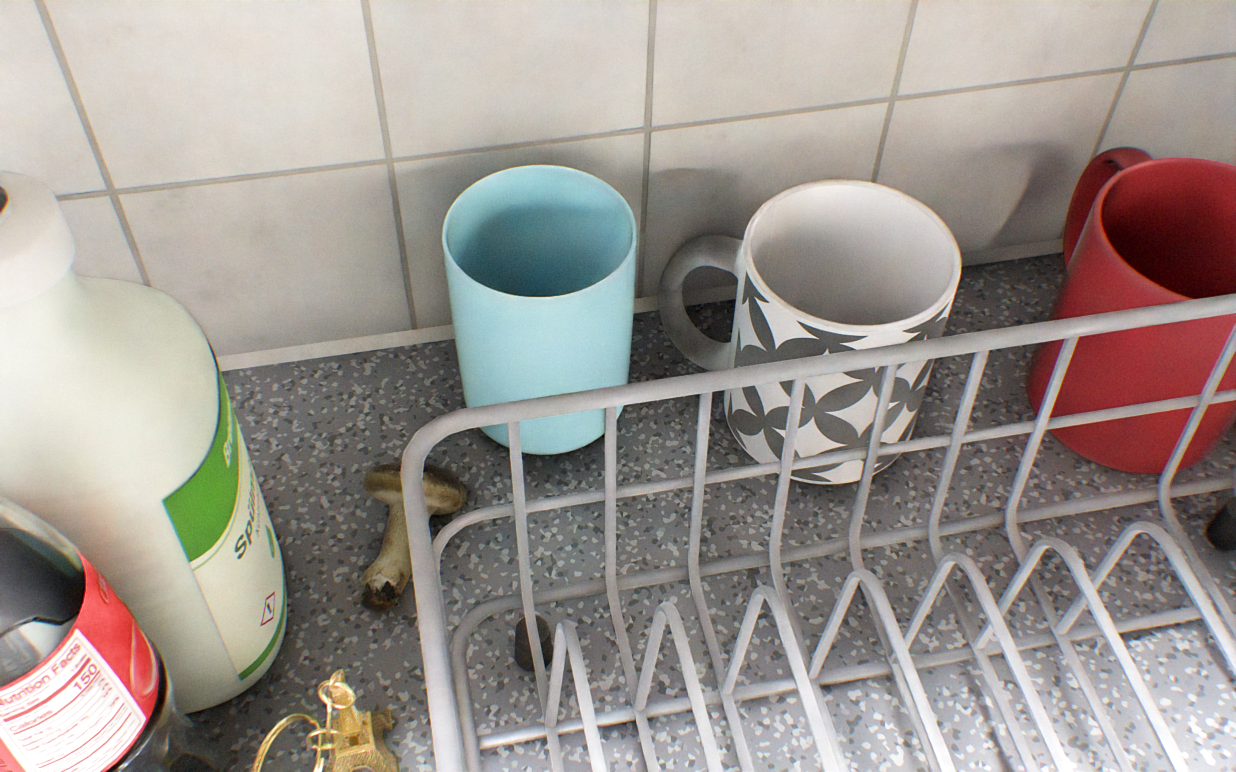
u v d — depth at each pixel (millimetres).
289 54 449
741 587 492
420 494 366
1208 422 505
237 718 455
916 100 524
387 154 490
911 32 498
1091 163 548
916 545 505
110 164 469
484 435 536
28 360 342
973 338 406
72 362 346
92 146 462
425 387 552
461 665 442
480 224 494
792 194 494
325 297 540
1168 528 513
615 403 391
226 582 411
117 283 377
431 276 543
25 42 427
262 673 459
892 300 529
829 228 515
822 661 435
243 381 552
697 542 454
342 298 543
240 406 543
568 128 498
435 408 544
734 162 529
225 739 450
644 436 537
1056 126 552
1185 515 517
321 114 470
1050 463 532
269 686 463
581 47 471
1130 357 486
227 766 444
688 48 481
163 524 374
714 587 492
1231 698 467
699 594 462
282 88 459
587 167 515
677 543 504
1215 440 522
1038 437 450
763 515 513
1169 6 515
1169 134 570
